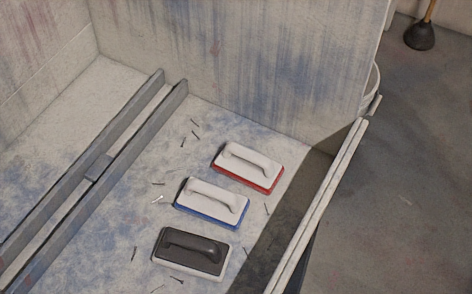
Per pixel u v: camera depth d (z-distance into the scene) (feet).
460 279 5.667
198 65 3.558
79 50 3.849
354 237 5.977
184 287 2.967
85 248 3.116
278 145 3.555
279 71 3.193
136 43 3.749
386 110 7.097
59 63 3.707
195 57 3.515
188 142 3.578
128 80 3.930
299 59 3.037
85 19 3.782
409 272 5.721
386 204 6.230
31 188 3.371
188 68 3.639
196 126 3.660
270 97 3.404
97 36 3.942
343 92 3.040
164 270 3.029
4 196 3.337
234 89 3.538
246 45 3.183
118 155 3.519
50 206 3.184
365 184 6.399
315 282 5.664
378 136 6.835
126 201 3.306
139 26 3.594
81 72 3.975
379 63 7.629
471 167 6.531
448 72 7.507
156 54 3.717
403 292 5.588
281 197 3.312
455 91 7.289
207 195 3.128
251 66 3.291
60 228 3.035
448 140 6.785
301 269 4.494
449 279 5.669
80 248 3.117
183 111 3.743
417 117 7.018
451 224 6.063
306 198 3.305
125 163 3.379
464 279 5.667
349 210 6.187
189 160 3.489
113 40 3.870
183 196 3.233
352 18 2.652
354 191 6.341
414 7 8.107
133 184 3.381
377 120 6.995
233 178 3.368
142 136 3.443
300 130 3.480
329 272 5.730
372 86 6.045
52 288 2.971
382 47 7.828
